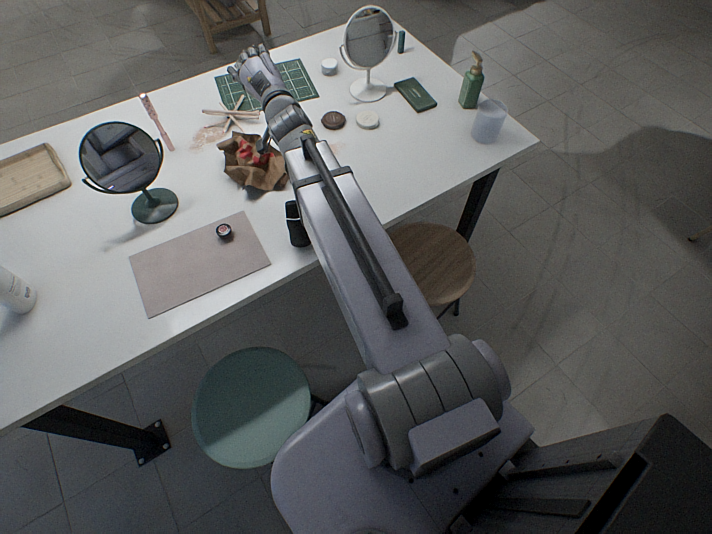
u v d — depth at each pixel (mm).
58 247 991
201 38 2736
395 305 459
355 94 1284
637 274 1855
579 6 3010
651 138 2308
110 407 1528
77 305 914
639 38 2810
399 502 528
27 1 2938
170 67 2573
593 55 2702
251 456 1035
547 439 1493
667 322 1736
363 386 441
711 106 2456
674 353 1667
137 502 1374
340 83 1324
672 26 2892
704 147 2277
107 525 1340
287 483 537
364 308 484
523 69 2615
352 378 1596
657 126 2360
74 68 2554
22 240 999
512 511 436
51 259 973
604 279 1838
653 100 2477
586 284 1824
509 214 2018
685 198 2087
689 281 1839
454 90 1314
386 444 422
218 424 1073
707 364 1645
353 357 1639
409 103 1273
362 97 1276
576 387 1591
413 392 417
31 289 908
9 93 2425
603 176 2156
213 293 934
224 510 1366
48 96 2416
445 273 1316
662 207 2054
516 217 2009
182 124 1216
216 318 923
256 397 1111
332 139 1193
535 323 1725
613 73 2606
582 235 1960
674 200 2079
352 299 491
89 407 1527
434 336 462
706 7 3027
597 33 2834
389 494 533
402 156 1162
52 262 969
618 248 1925
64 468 1423
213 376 1136
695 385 1601
